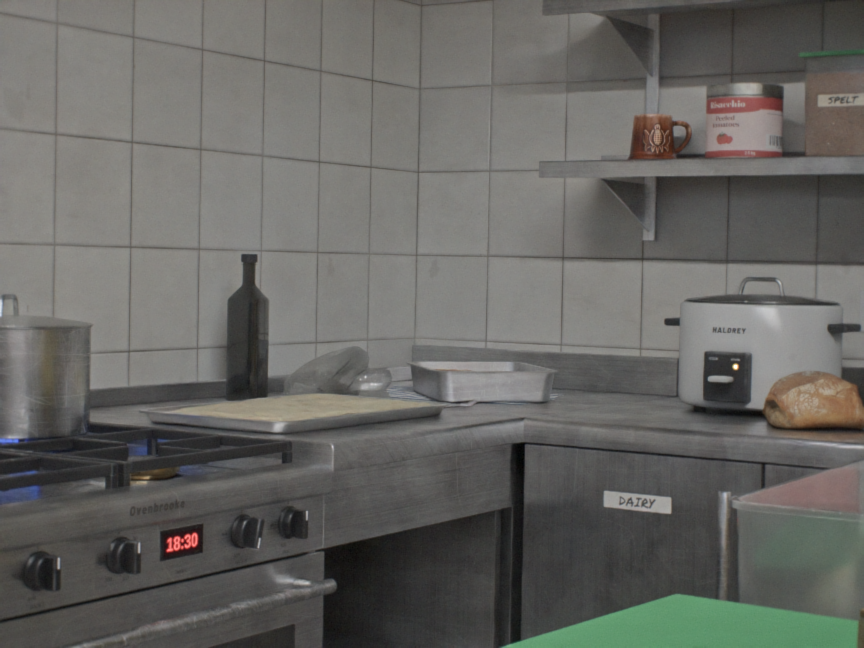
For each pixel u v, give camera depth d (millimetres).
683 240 3673
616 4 3417
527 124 3880
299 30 3631
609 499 3003
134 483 2450
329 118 3734
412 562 3205
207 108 3384
